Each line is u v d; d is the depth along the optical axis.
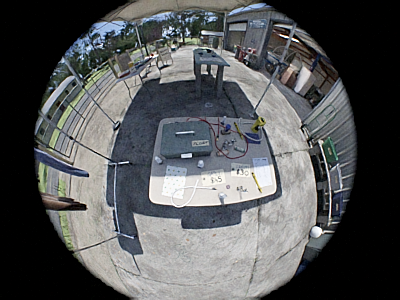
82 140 1.452
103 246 0.522
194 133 0.447
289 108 1.860
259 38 1.643
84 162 1.191
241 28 2.204
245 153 0.503
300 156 1.217
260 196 0.403
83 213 0.717
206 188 0.433
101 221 0.767
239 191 0.424
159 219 0.923
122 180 1.107
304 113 1.904
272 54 2.946
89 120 1.774
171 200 0.407
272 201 0.957
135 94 1.981
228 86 2.013
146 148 1.317
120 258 0.501
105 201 0.937
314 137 1.215
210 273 0.530
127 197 1.012
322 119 0.835
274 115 1.642
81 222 0.592
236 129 0.576
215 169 0.475
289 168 1.138
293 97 2.305
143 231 0.827
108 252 0.488
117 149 1.315
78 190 0.904
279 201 0.939
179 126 0.485
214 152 0.513
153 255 0.664
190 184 0.446
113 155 1.269
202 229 0.879
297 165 1.145
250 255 0.622
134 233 0.794
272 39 2.811
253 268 0.467
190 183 0.448
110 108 1.849
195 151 0.429
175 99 1.760
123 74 1.083
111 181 1.086
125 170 1.172
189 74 2.315
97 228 0.676
